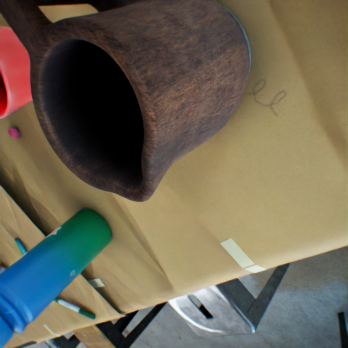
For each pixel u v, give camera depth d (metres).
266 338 1.959
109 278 0.658
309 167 0.309
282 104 0.291
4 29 0.350
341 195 0.307
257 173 0.343
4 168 0.642
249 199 0.367
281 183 0.334
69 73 0.215
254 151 0.331
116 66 0.272
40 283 0.434
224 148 0.348
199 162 0.376
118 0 0.234
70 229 0.506
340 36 0.242
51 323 1.052
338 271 1.424
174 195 0.428
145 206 0.472
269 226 0.372
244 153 0.338
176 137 0.181
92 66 0.236
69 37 0.162
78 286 0.744
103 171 0.210
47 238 0.493
